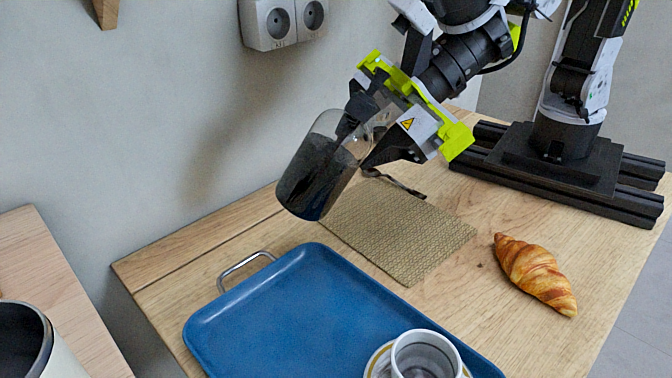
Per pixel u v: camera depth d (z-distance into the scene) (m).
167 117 0.516
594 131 0.601
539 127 0.635
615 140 1.835
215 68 0.535
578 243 0.557
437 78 0.397
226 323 0.455
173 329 0.454
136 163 0.512
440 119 0.370
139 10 0.443
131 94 0.473
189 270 0.528
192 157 0.567
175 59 0.493
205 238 0.580
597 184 0.592
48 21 0.391
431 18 0.354
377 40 0.745
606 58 0.544
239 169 0.637
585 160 0.620
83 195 0.482
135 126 0.492
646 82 1.662
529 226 0.588
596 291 0.487
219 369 0.408
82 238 0.503
